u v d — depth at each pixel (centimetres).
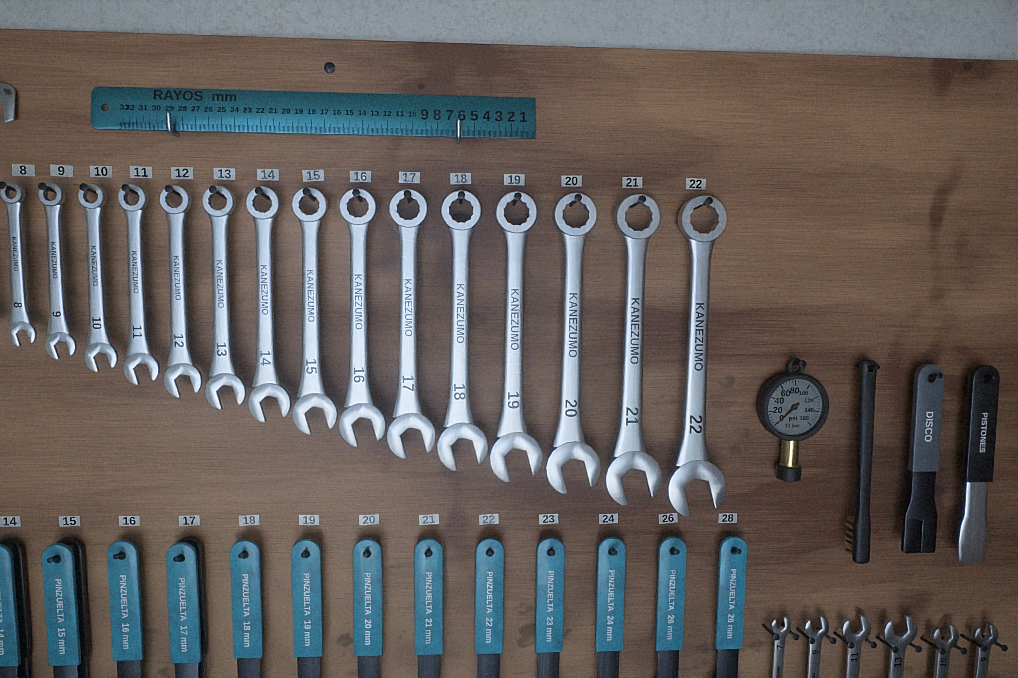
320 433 68.8
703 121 67.6
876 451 73.2
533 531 71.6
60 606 66.4
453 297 65.5
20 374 66.1
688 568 73.3
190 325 66.6
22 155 63.7
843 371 71.8
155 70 63.6
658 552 71.1
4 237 64.5
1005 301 72.1
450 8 66.4
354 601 69.0
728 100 67.6
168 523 68.9
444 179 66.6
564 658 73.6
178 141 64.5
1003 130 69.8
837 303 70.9
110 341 66.3
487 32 66.9
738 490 72.6
